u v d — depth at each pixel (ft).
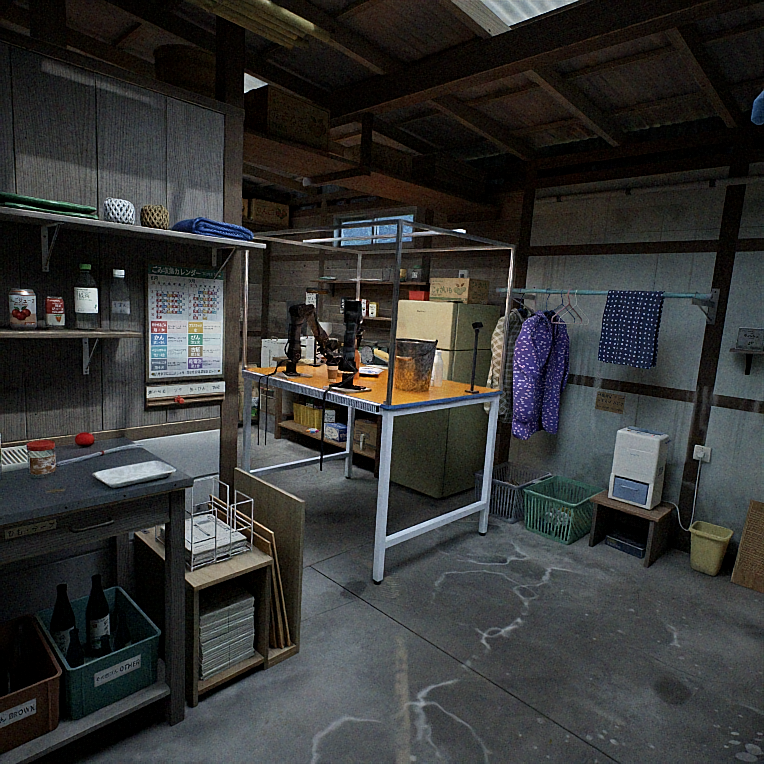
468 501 12.338
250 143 8.333
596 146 11.357
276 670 6.366
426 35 8.249
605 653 7.068
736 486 9.639
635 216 10.562
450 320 11.413
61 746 4.698
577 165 11.454
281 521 6.707
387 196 11.795
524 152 11.872
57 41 5.315
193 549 5.882
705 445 9.951
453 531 10.632
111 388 6.181
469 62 7.533
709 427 9.884
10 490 4.522
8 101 5.114
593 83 9.093
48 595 6.027
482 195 12.447
